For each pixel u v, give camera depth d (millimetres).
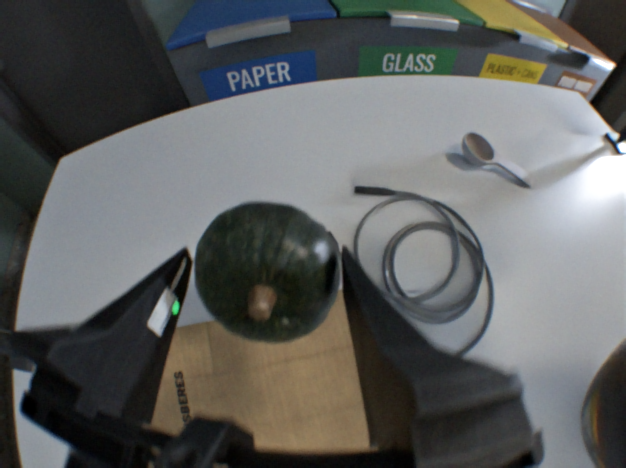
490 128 333
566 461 131
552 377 180
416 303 227
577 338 193
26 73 569
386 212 276
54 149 930
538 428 159
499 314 219
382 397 63
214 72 481
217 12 446
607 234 243
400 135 326
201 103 546
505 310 220
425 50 492
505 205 273
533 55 474
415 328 70
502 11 473
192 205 293
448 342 213
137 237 278
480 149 301
